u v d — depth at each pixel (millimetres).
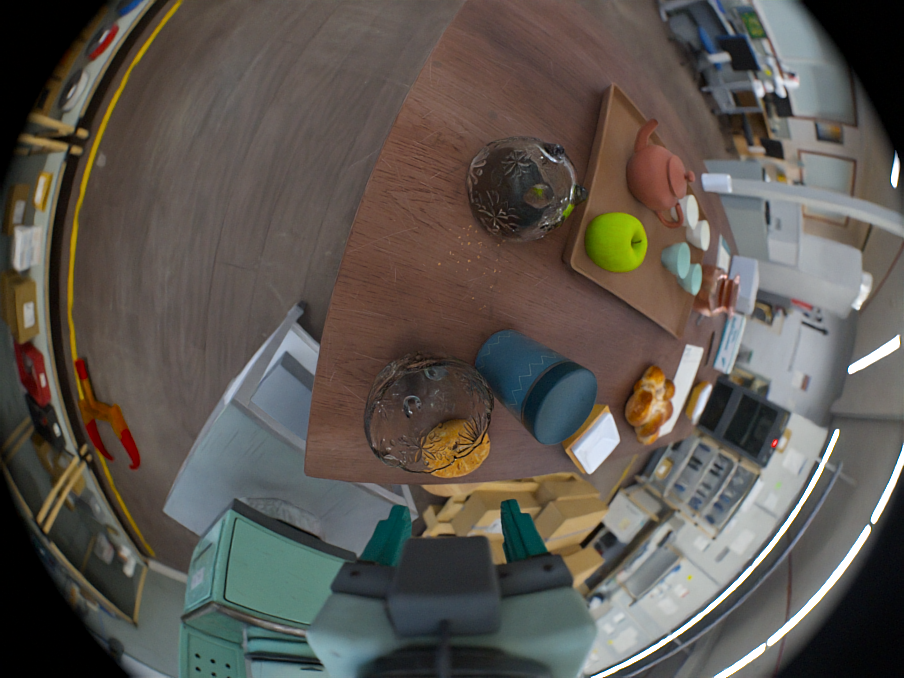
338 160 778
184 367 728
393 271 246
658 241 381
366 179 835
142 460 663
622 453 558
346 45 617
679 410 678
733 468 1676
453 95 212
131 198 452
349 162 794
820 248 755
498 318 302
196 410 781
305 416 662
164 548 745
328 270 879
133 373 608
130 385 605
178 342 699
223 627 102
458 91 212
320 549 316
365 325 250
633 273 371
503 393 249
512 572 79
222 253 708
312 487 360
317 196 791
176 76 353
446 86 207
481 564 65
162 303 636
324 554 309
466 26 185
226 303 758
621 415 487
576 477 1812
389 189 223
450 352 292
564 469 459
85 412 405
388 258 241
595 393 228
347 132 755
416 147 219
